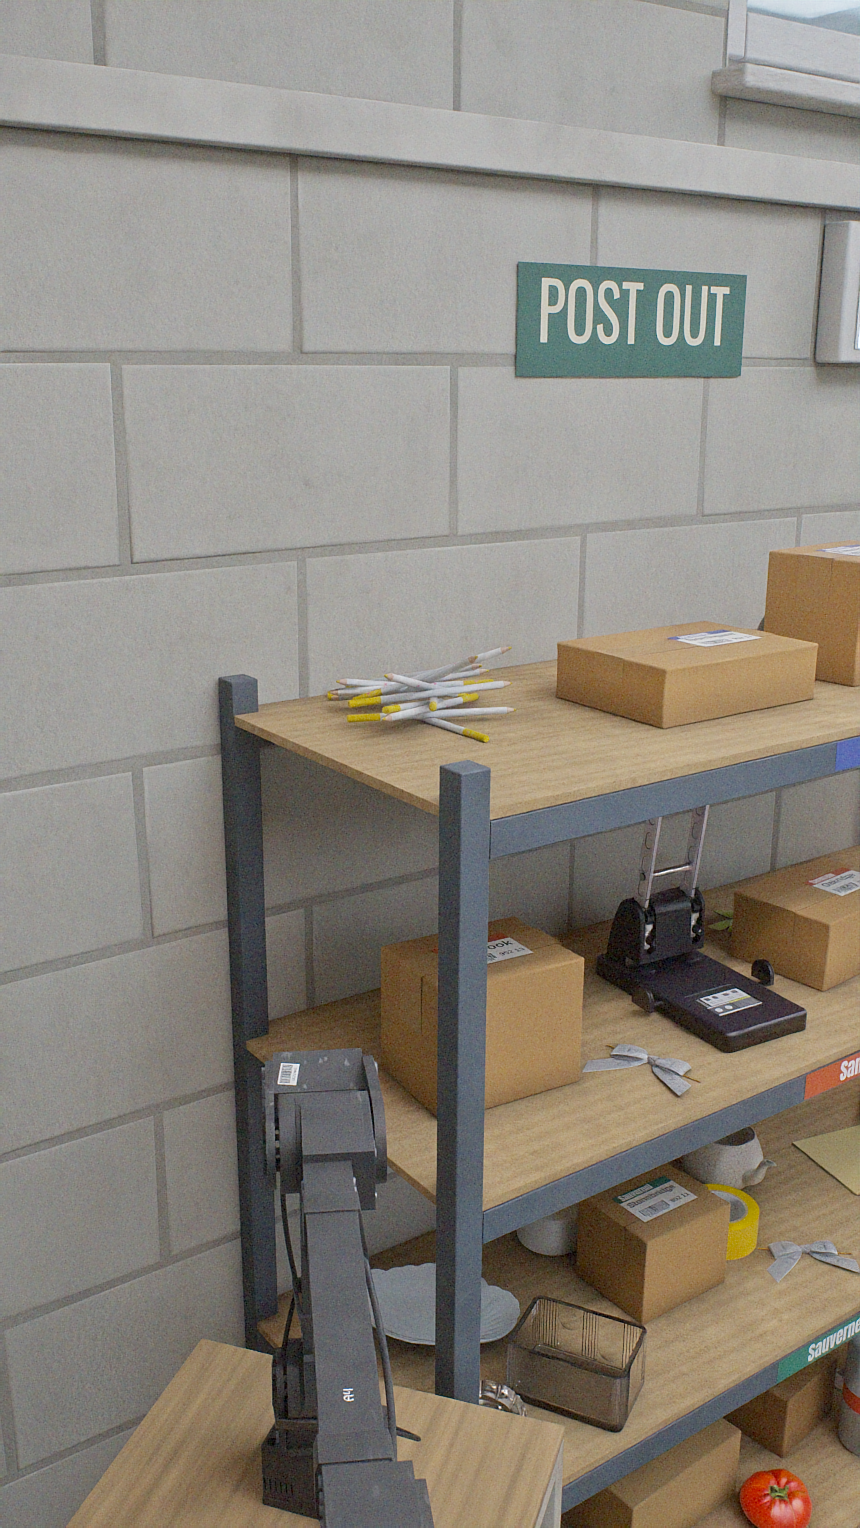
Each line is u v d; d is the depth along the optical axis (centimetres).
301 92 147.8
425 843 186.3
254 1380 144.0
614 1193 190.6
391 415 167.5
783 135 194.1
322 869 177.3
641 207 182.2
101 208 141.5
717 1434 204.6
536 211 172.9
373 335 163.4
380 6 154.0
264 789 169.4
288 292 155.8
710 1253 188.3
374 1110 95.1
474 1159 136.8
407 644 177.0
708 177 183.8
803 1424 218.2
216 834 166.9
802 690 167.6
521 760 142.7
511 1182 142.5
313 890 177.3
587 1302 188.1
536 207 172.7
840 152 201.5
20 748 150.2
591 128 174.6
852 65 207.3
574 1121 154.1
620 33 173.8
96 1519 126.3
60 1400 173.1
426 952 159.3
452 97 162.1
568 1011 158.8
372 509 169.0
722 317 195.0
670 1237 182.3
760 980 186.0
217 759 164.6
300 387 159.5
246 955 169.1
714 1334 181.9
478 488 177.7
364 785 178.1
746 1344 180.0
